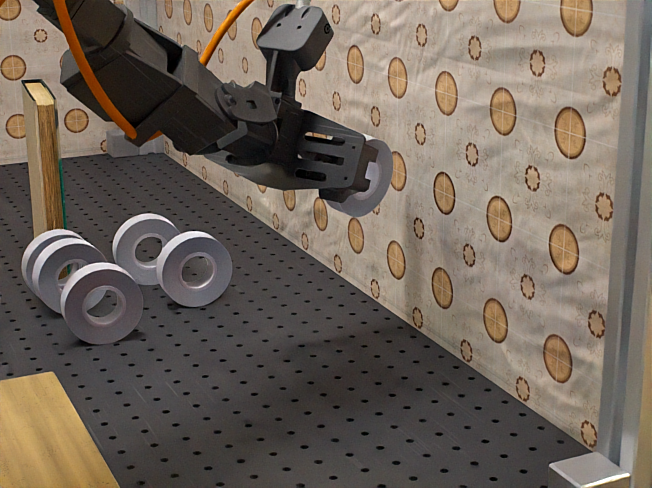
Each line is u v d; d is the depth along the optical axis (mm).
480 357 982
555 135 839
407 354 1026
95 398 946
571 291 848
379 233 1127
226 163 952
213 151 885
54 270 1105
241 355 1027
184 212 1463
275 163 926
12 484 781
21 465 806
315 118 914
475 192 953
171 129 825
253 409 924
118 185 1593
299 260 1277
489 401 933
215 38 891
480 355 981
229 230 1387
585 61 795
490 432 881
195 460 844
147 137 815
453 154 977
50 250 1105
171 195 1541
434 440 870
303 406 928
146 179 1623
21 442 839
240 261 1276
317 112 1224
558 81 827
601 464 758
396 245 1097
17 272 1248
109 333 1054
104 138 1771
